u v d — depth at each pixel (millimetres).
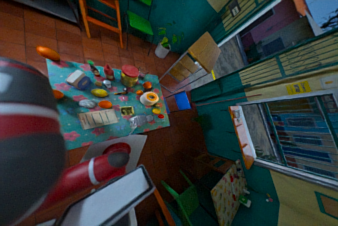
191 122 2113
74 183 279
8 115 107
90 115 550
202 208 1298
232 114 1313
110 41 1431
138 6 1266
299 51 962
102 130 570
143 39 1811
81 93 549
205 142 2240
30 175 80
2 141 84
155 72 1816
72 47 1142
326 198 944
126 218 198
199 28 1719
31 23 983
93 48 1274
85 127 525
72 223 204
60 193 257
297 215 1092
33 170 83
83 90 555
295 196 1124
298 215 1090
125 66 540
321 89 887
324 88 874
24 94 139
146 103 700
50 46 1030
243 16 1307
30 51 937
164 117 857
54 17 1103
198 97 2063
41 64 962
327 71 851
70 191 272
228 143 1751
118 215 200
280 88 1107
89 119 544
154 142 1496
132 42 1657
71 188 273
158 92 878
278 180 1233
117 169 366
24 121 110
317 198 985
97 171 316
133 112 695
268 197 1338
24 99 132
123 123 646
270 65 1151
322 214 980
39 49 442
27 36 947
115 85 669
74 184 279
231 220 1097
